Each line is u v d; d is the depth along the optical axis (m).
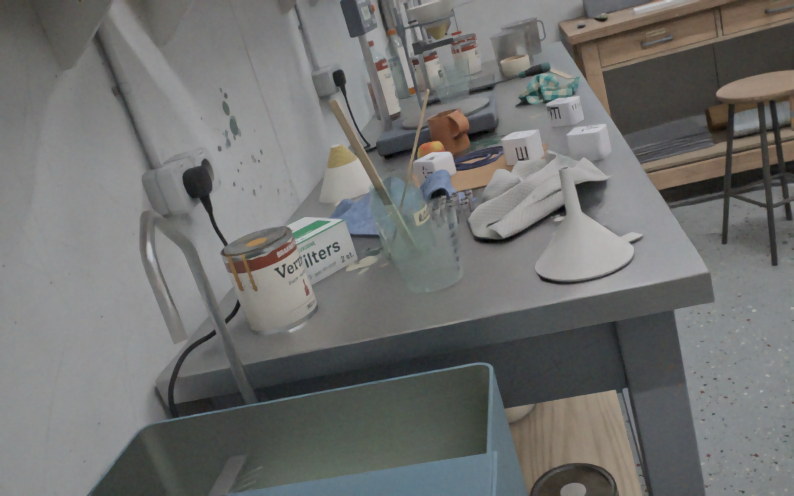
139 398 0.940
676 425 0.936
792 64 3.696
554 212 1.131
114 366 0.905
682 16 3.058
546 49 2.911
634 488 1.503
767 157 2.572
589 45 3.143
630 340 0.900
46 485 0.757
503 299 0.894
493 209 1.122
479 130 1.774
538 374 0.955
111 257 0.946
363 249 1.223
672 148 3.429
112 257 0.948
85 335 0.865
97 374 0.871
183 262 1.118
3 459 0.711
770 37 3.662
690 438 0.940
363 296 1.029
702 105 3.821
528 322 0.863
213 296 0.837
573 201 0.898
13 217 0.793
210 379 0.948
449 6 2.098
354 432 0.861
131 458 0.860
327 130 2.013
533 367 0.952
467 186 1.383
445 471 0.635
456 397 0.827
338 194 1.564
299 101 1.831
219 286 1.214
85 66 0.981
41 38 0.904
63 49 0.919
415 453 0.862
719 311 2.472
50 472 0.766
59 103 0.911
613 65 3.165
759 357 2.172
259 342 0.980
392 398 0.837
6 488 0.707
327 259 1.143
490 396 0.740
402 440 0.857
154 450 0.900
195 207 1.192
